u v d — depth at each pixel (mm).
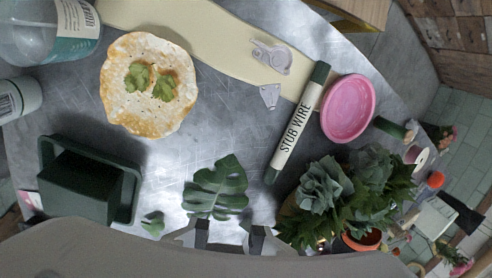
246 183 313
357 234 362
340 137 300
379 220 346
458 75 1232
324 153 336
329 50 252
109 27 173
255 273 65
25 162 202
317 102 284
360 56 267
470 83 1165
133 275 51
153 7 178
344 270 67
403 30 1223
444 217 560
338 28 491
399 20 1173
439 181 501
